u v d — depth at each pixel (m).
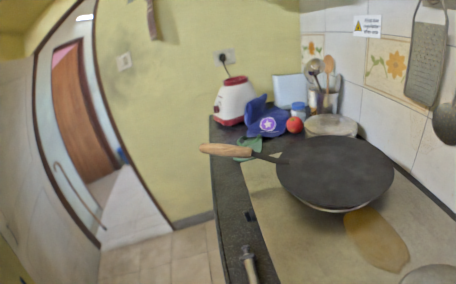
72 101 1.211
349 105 0.815
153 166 1.067
